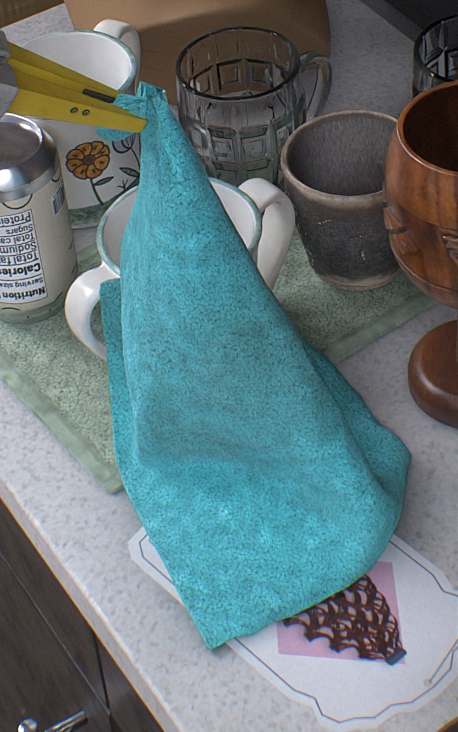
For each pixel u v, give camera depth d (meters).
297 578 0.993
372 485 0.983
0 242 1.118
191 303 0.943
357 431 1.044
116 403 1.065
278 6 1.262
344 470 0.975
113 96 0.909
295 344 0.958
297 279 1.180
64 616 1.160
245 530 1.010
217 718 0.942
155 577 1.012
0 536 1.238
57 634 1.201
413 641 0.968
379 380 1.113
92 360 1.138
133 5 1.287
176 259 0.937
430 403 1.079
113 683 1.113
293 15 1.278
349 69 1.354
